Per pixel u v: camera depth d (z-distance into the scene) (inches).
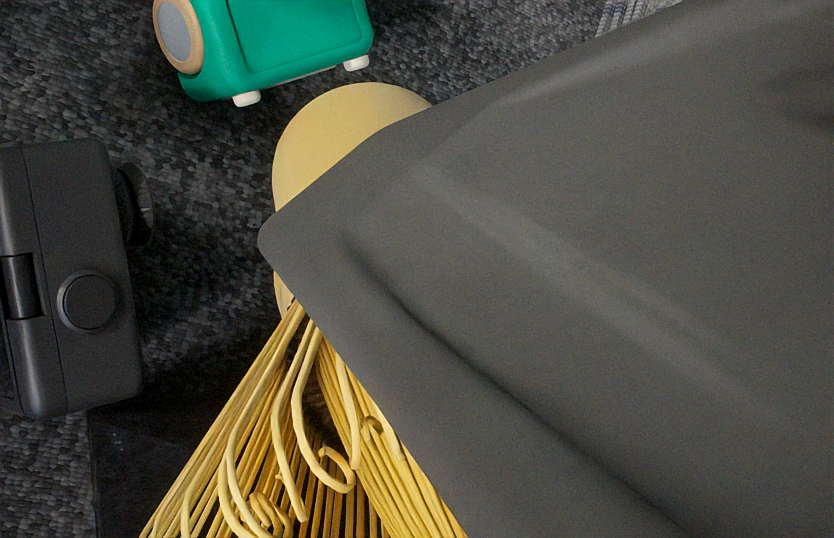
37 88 13.55
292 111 15.72
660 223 2.03
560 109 2.53
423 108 6.33
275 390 4.61
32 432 13.56
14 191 11.36
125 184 12.38
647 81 2.41
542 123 2.52
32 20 13.50
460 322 2.14
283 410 4.74
